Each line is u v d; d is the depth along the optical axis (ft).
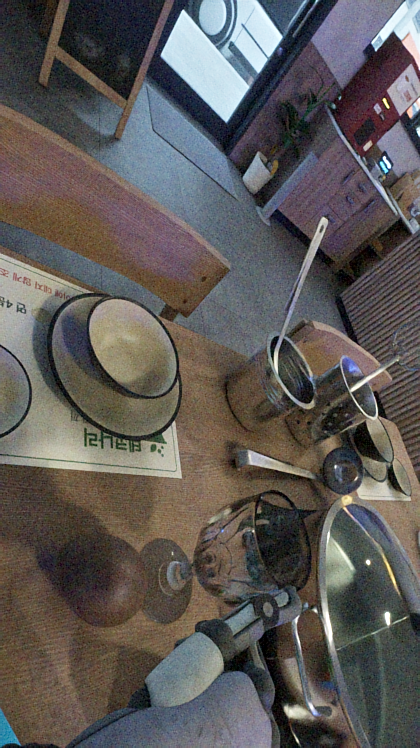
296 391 1.826
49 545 0.962
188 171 8.489
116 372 1.284
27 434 1.040
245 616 0.549
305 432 2.176
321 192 10.924
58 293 1.326
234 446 1.664
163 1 5.753
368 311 11.321
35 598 0.891
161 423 1.320
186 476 1.391
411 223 13.005
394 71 8.719
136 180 6.694
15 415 0.983
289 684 1.200
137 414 1.309
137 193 1.572
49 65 5.741
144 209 1.619
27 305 1.215
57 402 1.146
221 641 0.505
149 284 1.974
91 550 0.870
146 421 1.304
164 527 1.230
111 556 0.877
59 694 0.845
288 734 1.230
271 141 10.823
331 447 2.340
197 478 1.426
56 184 1.451
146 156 7.358
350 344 2.813
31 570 0.910
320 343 2.712
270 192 11.405
